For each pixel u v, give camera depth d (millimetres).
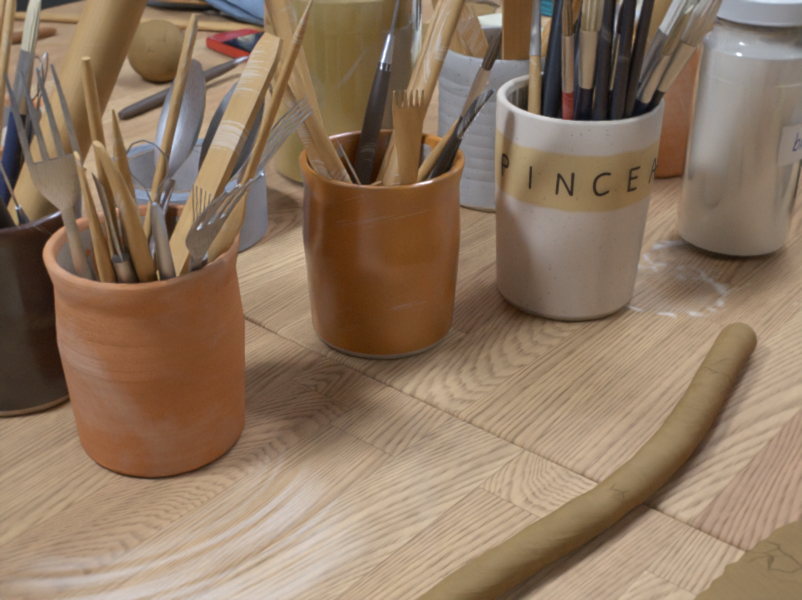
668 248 776
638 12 679
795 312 699
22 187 582
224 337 536
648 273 743
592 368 642
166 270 503
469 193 820
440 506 535
